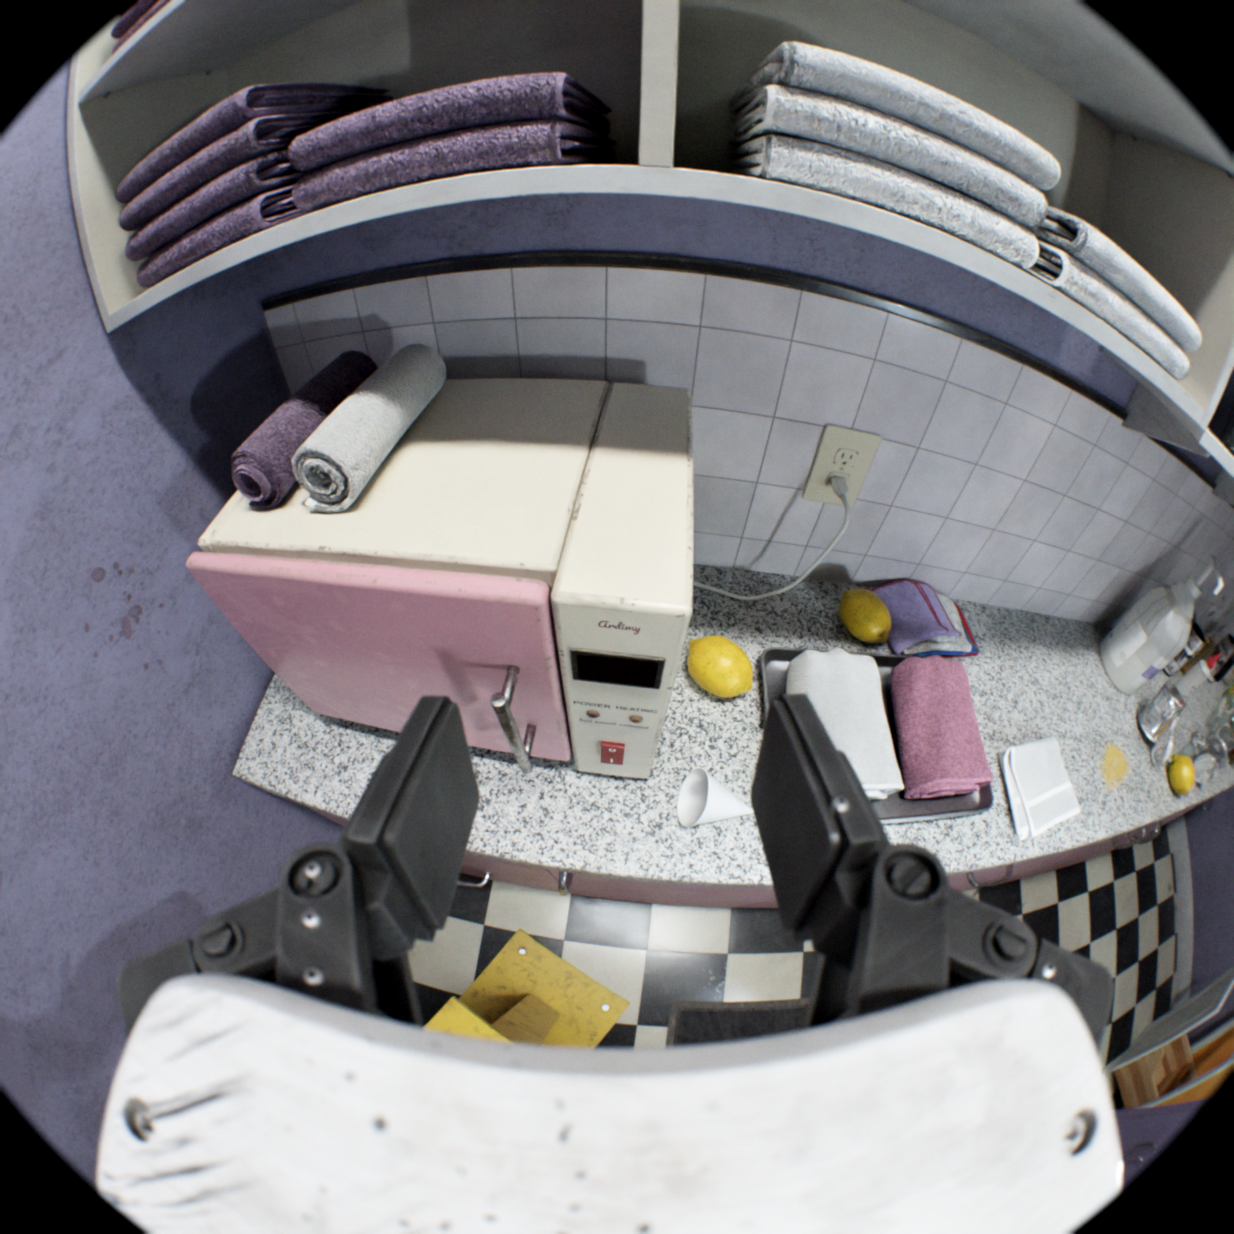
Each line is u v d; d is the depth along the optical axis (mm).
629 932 1162
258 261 407
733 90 246
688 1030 967
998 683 640
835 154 162
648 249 417
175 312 327
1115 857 1053
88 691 299
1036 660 666
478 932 1145
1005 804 512
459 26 187
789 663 629
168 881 381
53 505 234
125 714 356
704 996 1036
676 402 453
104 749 316
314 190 190
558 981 1058
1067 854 675
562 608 303
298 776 544
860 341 448
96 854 270
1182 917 671
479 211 389
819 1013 51
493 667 373
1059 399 409
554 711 422
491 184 195
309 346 517
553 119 173
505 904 1203
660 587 302
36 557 220
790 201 185
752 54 206
